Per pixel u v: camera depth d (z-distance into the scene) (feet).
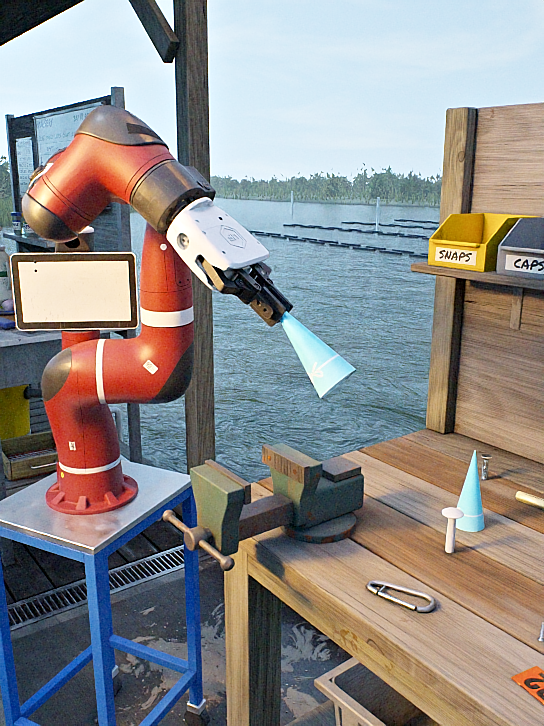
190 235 2.662
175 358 4.487
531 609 3.141
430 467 4.706
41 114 10.498
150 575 8.540
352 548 3.667
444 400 5.236
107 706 4.736
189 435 8.642
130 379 4.459
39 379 8.573
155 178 2.724
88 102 9.012
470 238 4.753
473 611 3.145
